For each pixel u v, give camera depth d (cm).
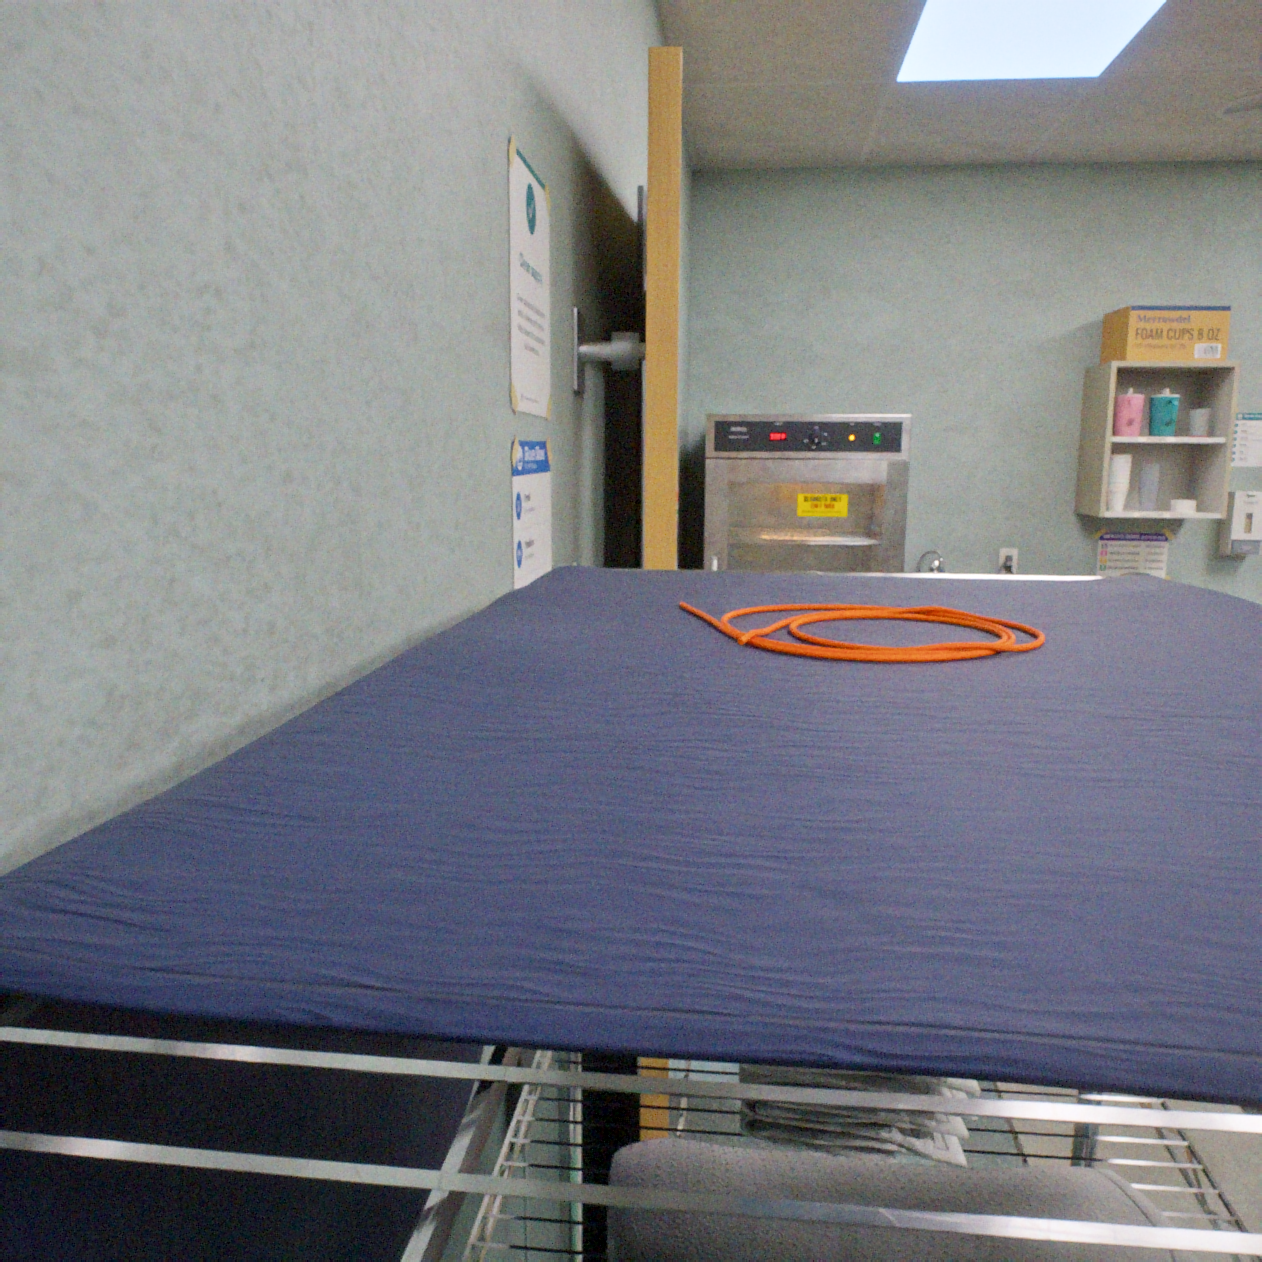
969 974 20.1
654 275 137.2
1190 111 328.9
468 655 48.8
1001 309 398.9
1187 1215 71.4
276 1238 41.9
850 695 44.5
